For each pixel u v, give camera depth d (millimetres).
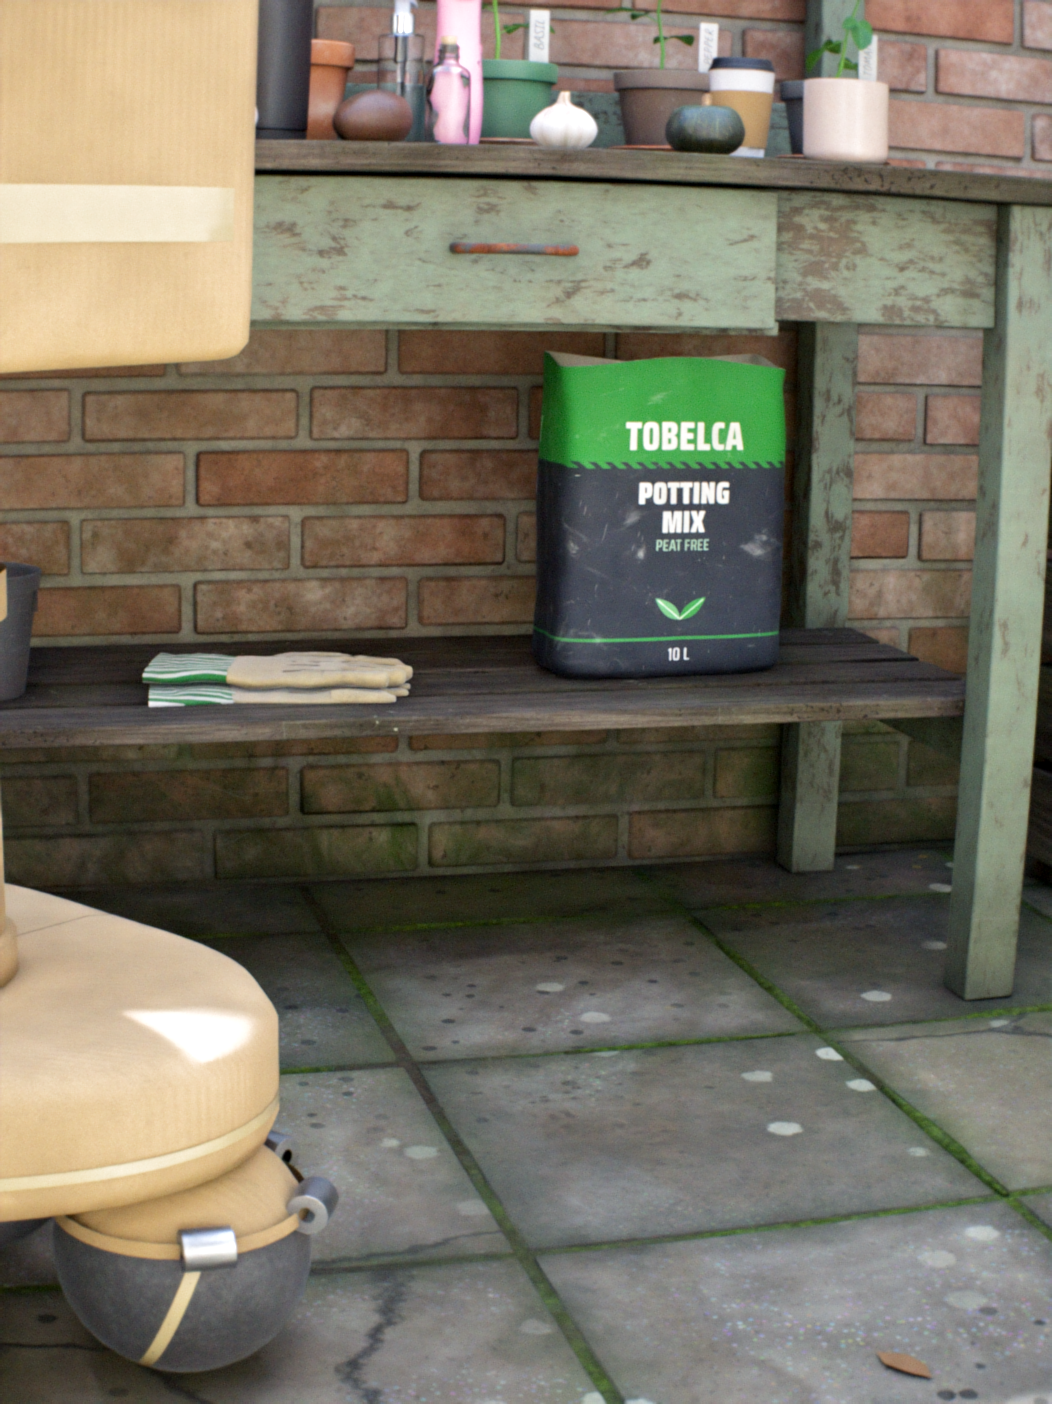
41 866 2421
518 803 2547
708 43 2191
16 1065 1223
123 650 2284
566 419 2127
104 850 2436
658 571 2166
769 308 1934
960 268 1995
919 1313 1474
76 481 2344
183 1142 1262
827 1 2367
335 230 1824
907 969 2233
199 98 1230
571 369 2112
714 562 2183
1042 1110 1848
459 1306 1487
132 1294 1297
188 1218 1301
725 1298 1502
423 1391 1364
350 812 2505
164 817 2448
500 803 2549
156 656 2125
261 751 2459
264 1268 1319
